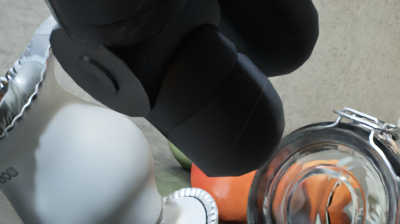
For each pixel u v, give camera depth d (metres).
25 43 0.722
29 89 0.282
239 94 0.082
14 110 0.285
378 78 1.340
